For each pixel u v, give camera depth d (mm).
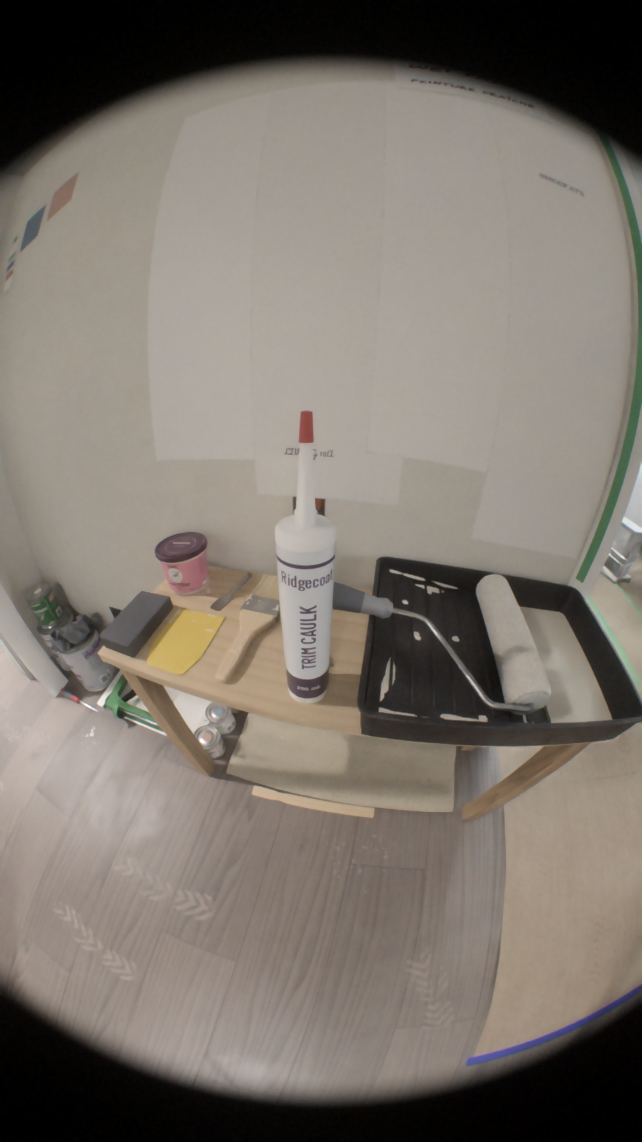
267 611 453
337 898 410
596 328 214
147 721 703
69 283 256
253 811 581
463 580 486
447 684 322
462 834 521
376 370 350
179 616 451
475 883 405
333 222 217
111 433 465
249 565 584
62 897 238
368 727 288
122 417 443
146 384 402
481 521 442
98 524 608
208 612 467
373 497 460
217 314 324
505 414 342
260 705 336
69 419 454
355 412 391
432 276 250
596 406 286
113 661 369
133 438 466
